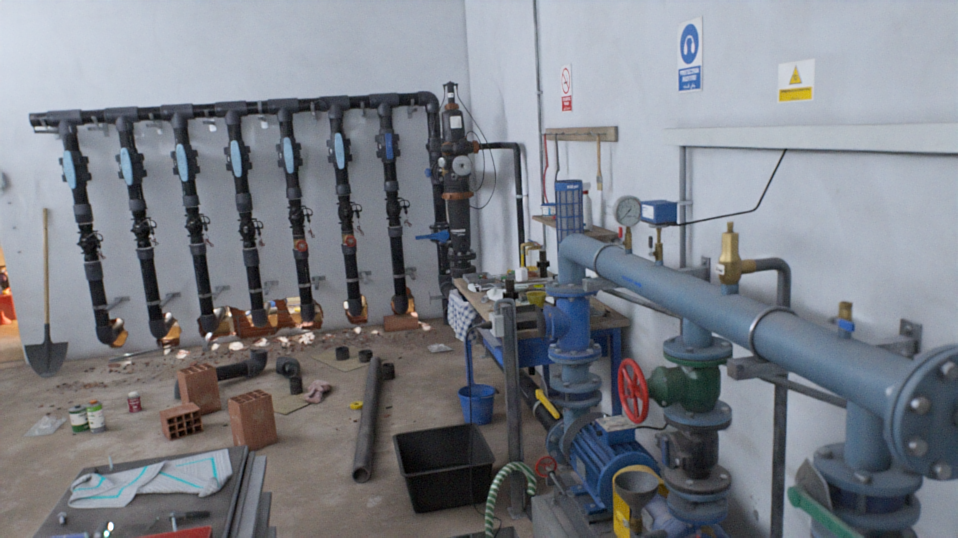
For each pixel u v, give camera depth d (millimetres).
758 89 2163
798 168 2018
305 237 6047
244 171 5795
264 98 5952
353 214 6294
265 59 5896
